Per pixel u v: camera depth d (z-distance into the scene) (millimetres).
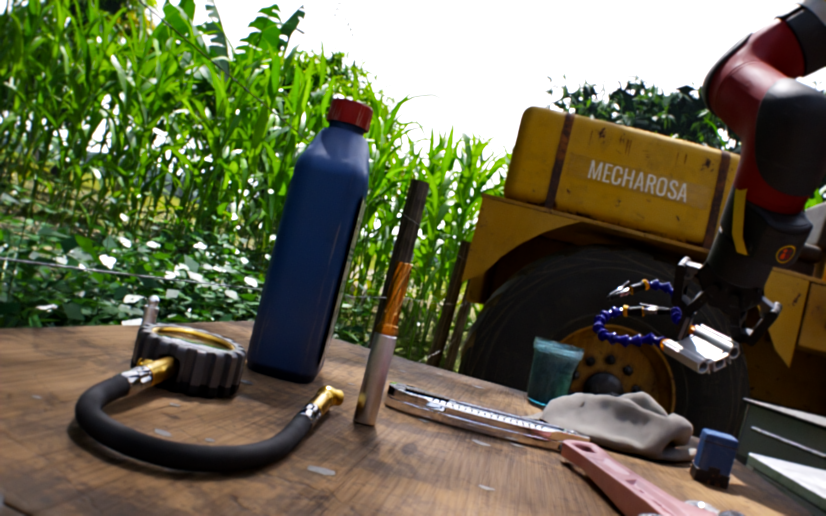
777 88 672
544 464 485
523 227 3000
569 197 3018
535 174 3046
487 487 385
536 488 411
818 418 1624
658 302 2940
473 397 727
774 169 673
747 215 717
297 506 280
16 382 330
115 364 435
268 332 542
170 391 409
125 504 232
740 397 2878
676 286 842
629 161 2990
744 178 712
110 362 436
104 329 541
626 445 605
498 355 3023
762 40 757
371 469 364
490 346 3034
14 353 383
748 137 703
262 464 311
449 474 395
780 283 2826
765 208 701
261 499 276
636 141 2990
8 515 194
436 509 324
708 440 556
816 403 3655
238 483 287
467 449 472
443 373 868
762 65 728
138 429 319
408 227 2669
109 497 233
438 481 374
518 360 3017
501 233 3012
